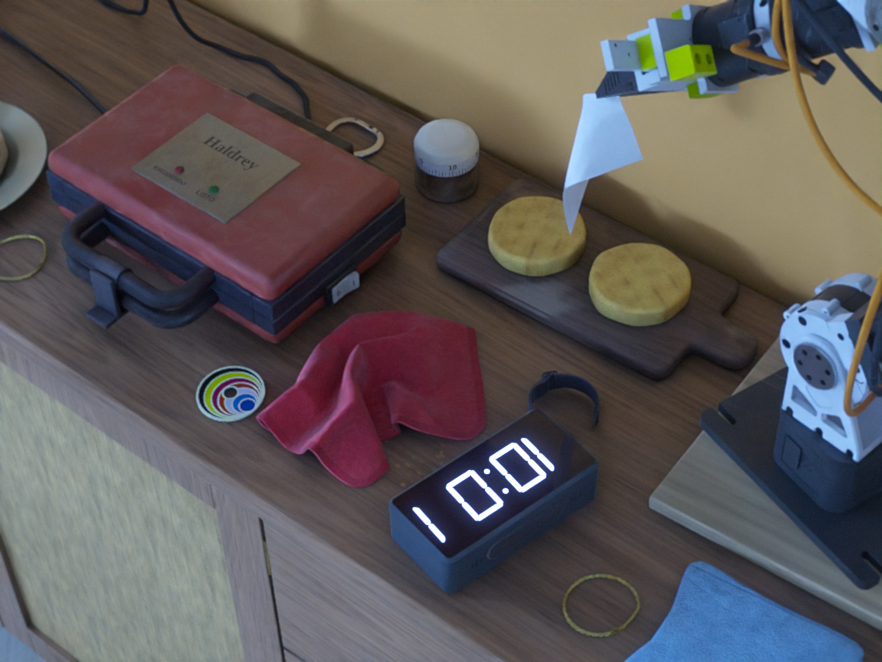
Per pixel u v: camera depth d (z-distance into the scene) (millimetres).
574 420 1510
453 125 1685
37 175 1718
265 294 1511
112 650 2029
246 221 1556
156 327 1597
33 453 1810
